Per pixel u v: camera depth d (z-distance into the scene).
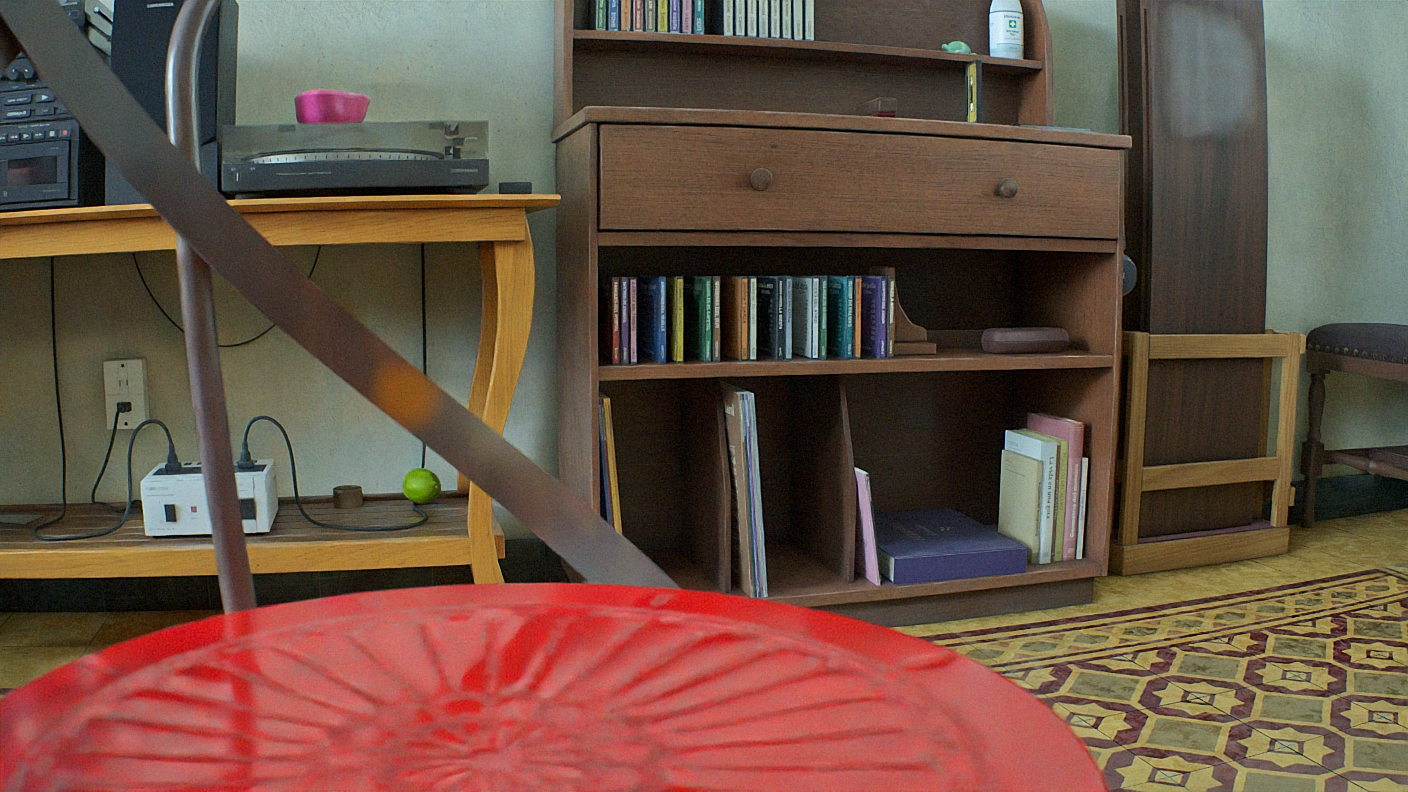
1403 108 2.469
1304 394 2.472
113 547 1.522
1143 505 2.162
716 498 1.834
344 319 0.514
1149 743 1.376
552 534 0.546
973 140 1.758
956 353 1.892
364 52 1.851
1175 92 2.064
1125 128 2.145
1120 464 2.202
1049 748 0.352
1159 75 2.050
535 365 2.002
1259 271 2.170
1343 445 2.530
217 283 1.838
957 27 2.093
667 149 1.634
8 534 1.558
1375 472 2.235
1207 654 1.686
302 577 1.928
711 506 1.865
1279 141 2.365
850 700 0.401
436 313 1.945
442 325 1.950
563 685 0.417
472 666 0.433
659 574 0.549
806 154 1.689
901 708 0.391
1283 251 2.404
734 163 1.663
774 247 2.054
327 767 0.340
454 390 1.971
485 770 0.345
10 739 0.327
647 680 0.423
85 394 1.798
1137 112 2.139
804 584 1.855
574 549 0.547
